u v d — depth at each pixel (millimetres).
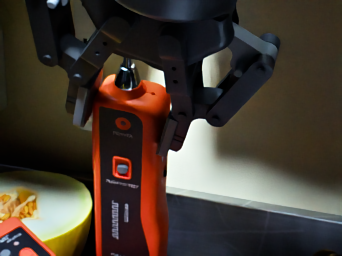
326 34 628
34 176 700
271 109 663
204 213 694
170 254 719
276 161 674
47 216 618
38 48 385
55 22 376
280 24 641
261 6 643
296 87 650
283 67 650
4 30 747
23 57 746
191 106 389
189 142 702
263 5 642
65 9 386
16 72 754
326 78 638
